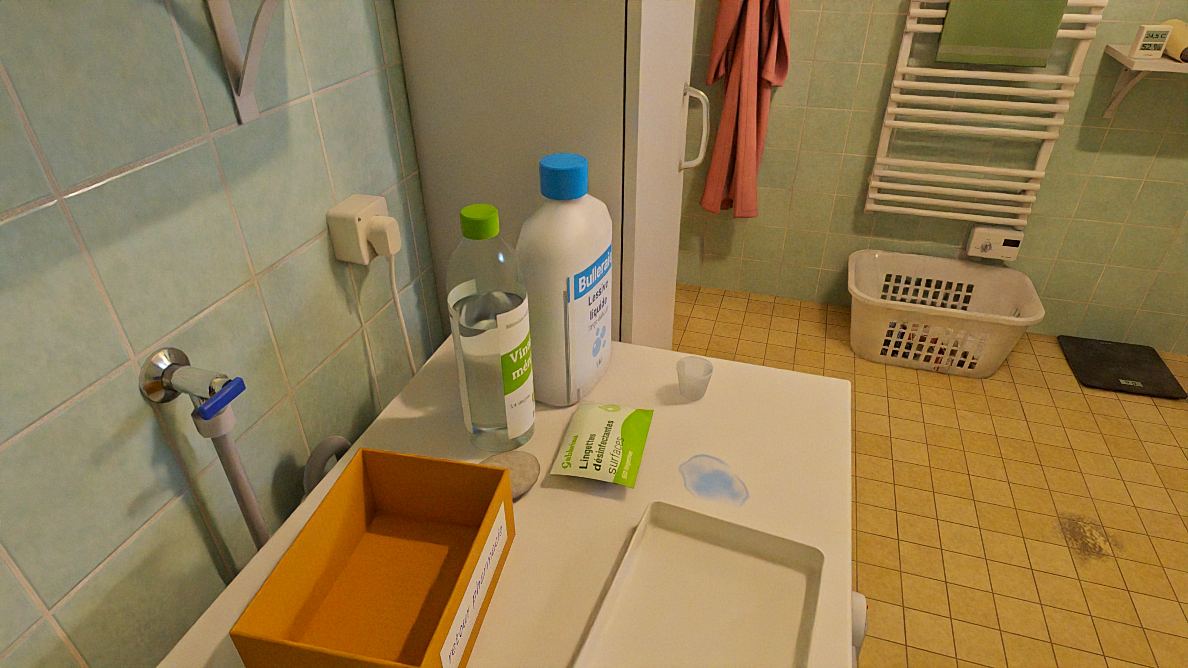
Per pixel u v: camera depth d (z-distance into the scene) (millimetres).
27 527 525
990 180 2200
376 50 843
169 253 607
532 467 725
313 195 775
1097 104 2080
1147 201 2174
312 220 780
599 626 573
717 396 858
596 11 788
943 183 2331
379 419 828
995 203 2314
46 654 556
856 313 2301
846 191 2444
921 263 2444
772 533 639
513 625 595
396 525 684
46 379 521
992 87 2062
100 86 525
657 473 747
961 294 2444
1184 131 2049
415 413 836
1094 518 1775
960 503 1822
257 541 714
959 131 2148
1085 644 1482
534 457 741
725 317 2618
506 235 987
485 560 584
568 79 840
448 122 921
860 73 2233
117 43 532
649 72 854
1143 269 2281
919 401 2182
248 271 699
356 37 803
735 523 649
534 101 868
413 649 573
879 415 2127
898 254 2456
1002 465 1939
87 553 576
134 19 542
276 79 694
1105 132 2111
